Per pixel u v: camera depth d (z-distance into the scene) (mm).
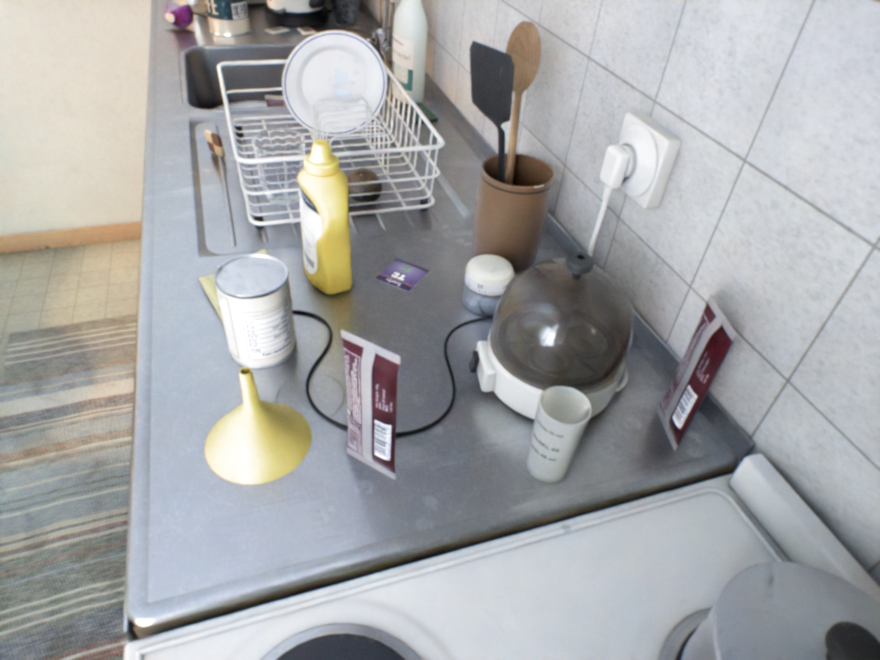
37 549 1430
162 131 1127
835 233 500
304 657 456
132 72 2044
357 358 504
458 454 616
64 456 1628
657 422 668
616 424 661
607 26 739
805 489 570
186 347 704
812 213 517
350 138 1120
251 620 480
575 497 585
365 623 487
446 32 1235
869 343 487
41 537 1453
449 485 587
